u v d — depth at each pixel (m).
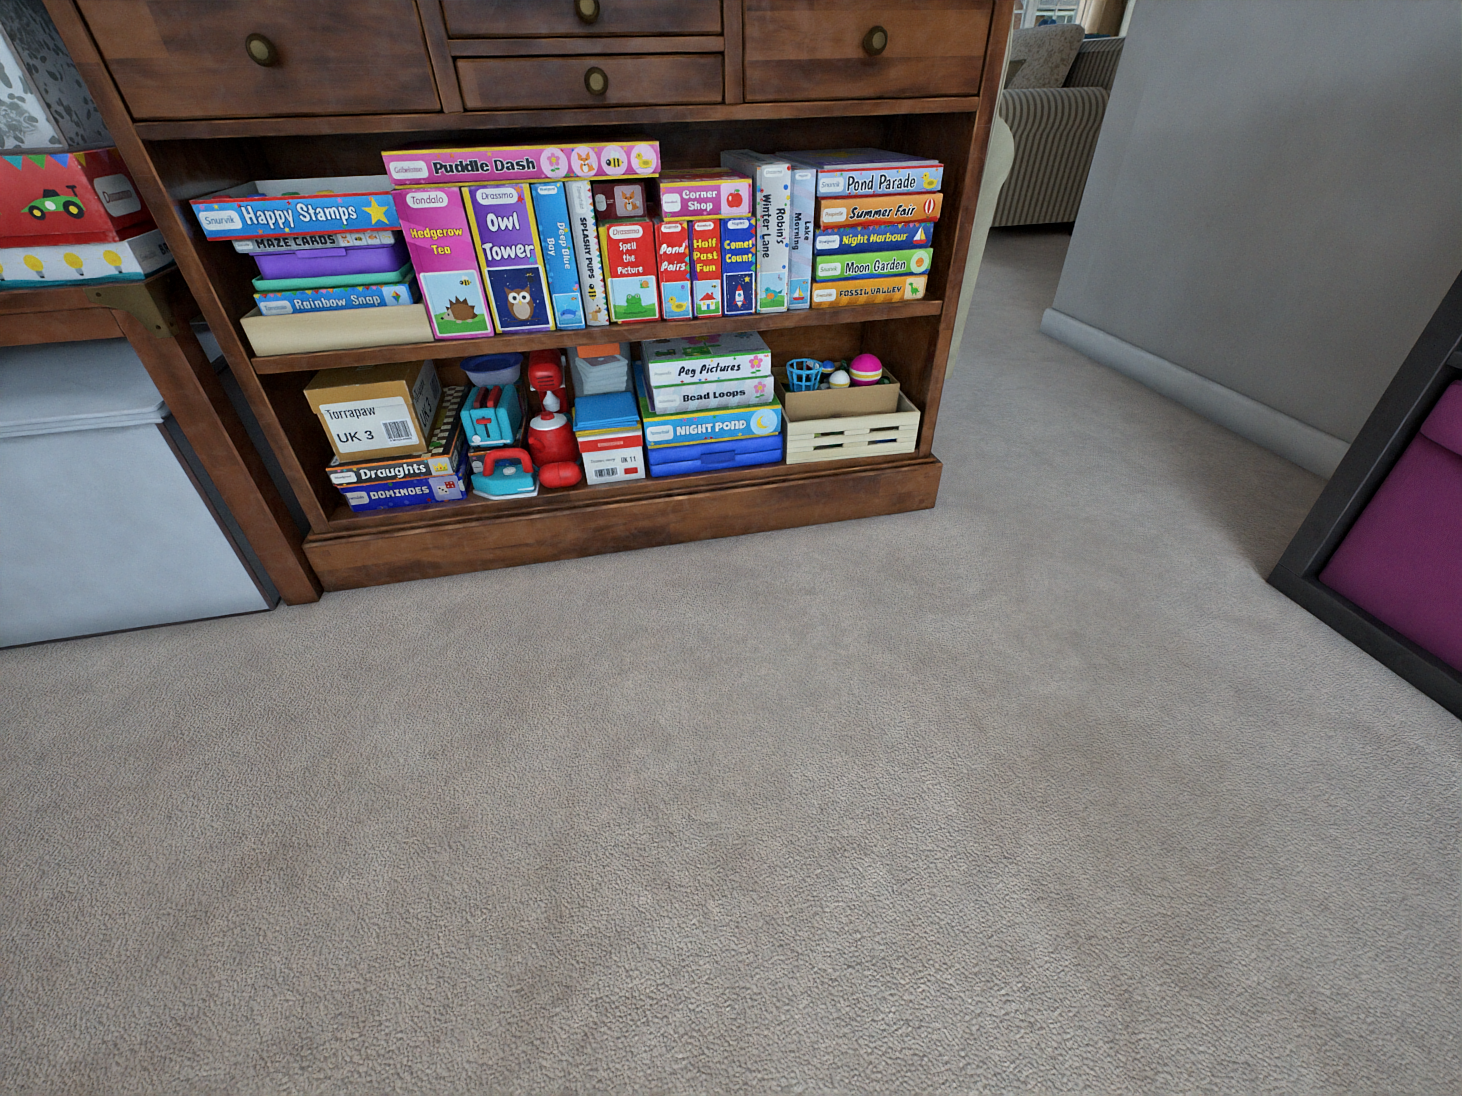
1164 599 0.993
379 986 0.586
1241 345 1.417
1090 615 0.967
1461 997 0.561
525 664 0.909
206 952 0.612
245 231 0.778
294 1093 0.524
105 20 0.633
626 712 0.836
